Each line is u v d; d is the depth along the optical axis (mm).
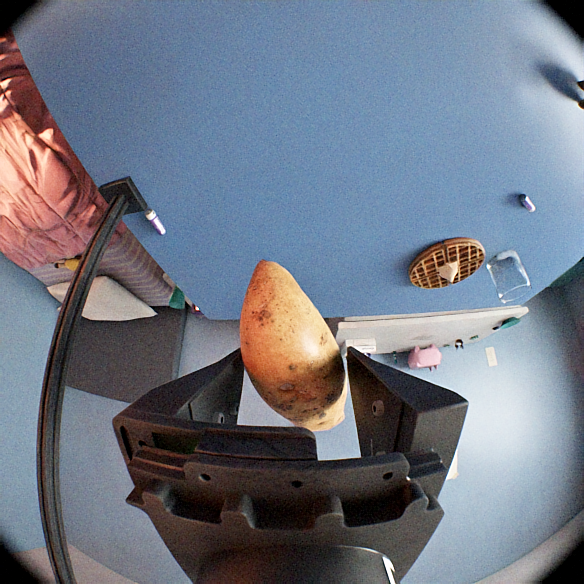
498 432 860
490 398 962
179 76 159
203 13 106
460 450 865
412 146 231
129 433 53
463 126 192
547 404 846
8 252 674
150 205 310
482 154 218
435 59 134
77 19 64
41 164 379
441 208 314
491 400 955
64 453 917
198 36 125
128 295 1028
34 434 773
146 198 297
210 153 246
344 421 1025
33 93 252
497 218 314
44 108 314
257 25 123
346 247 411
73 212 553
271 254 430
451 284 495
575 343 968
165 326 1248
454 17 87
